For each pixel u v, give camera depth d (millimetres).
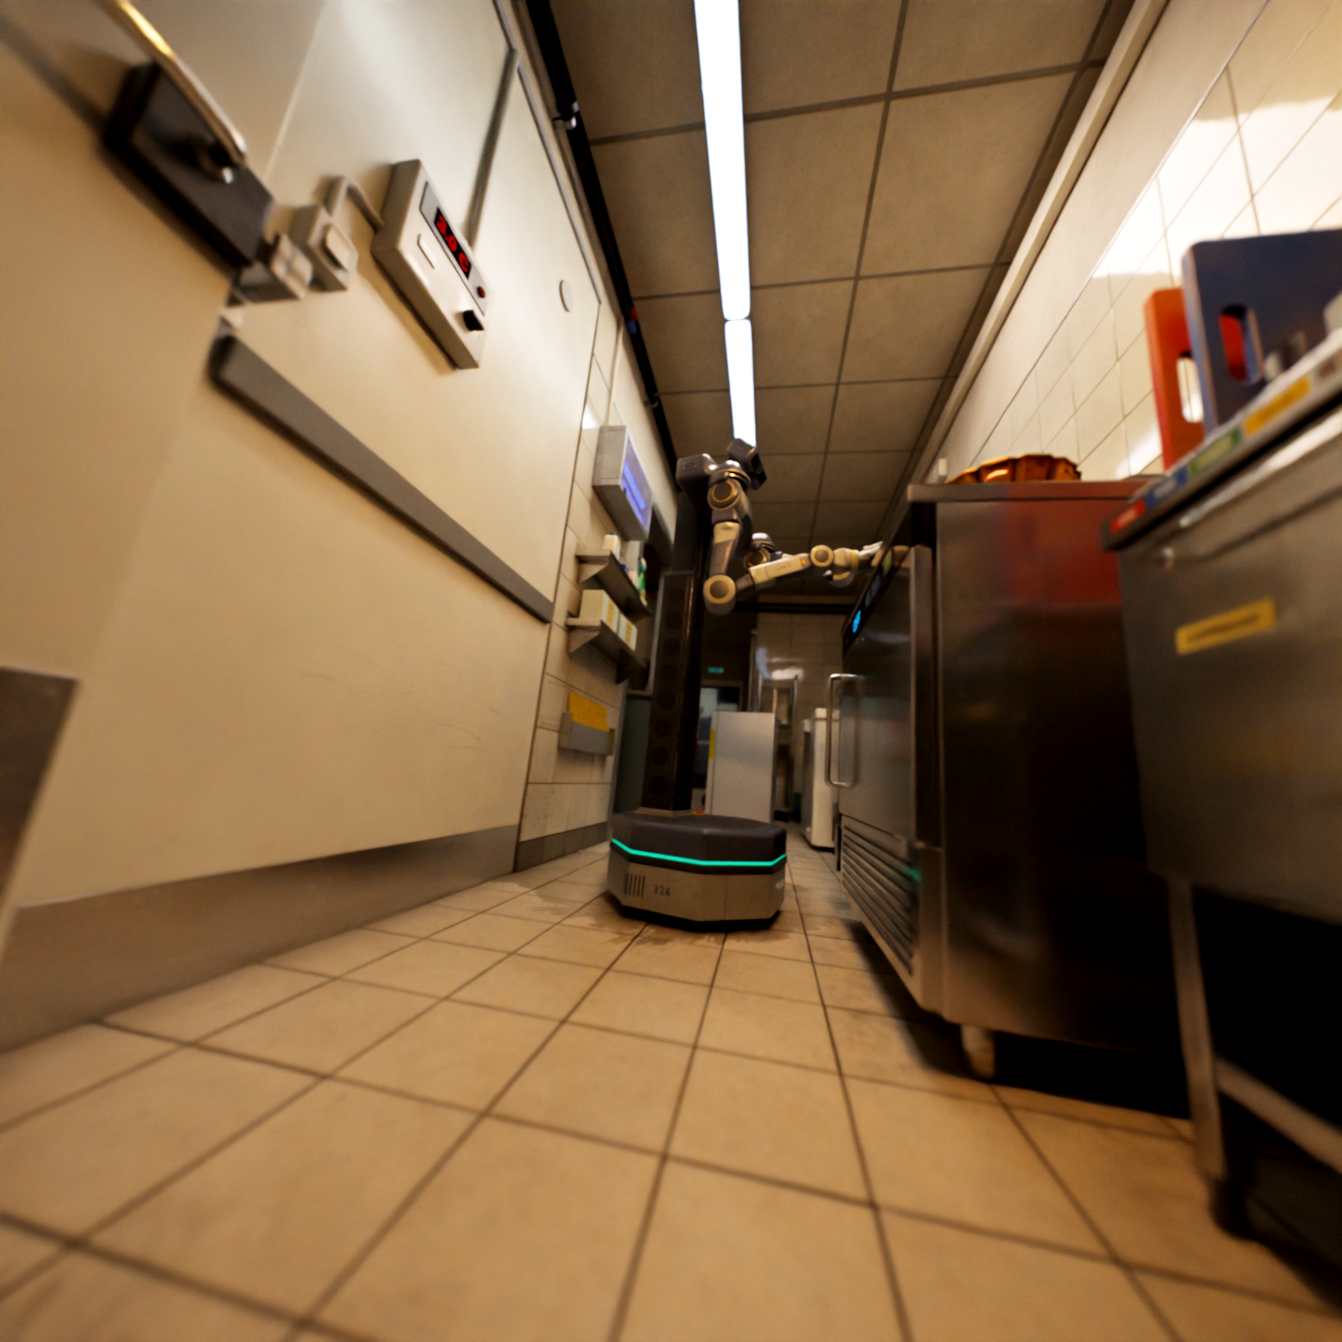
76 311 491
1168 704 496
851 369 2666
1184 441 554
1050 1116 573
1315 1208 469
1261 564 408
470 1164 433
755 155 1792
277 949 816
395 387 1003
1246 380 521
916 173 1803
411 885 1120
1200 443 551
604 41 1544
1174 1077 685
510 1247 362
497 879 1472
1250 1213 456
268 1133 447
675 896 1148
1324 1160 539
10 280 448
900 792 766
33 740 477
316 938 887
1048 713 691
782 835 1345
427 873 1171
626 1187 424
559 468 1752
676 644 1492
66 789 563
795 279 2218
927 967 652
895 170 1799
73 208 485
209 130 566
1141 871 632
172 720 659
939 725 716
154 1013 620
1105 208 1484
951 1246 395
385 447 986
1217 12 1115
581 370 1893
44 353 471
